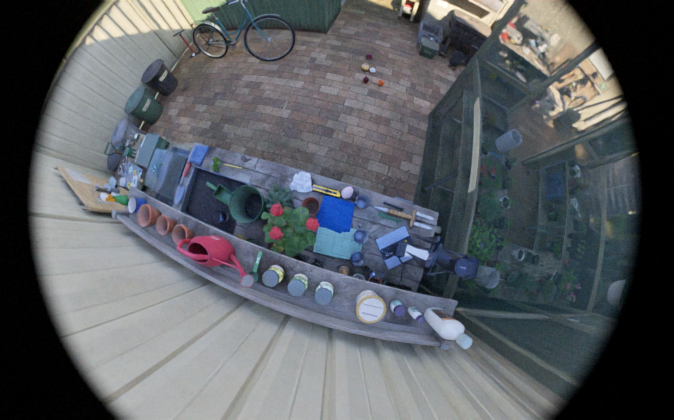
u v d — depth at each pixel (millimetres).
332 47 2331
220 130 2185
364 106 2199
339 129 2163
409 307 698
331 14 2214
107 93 1387
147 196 765
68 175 631
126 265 489
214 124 2198
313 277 721
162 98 2298
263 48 2353
